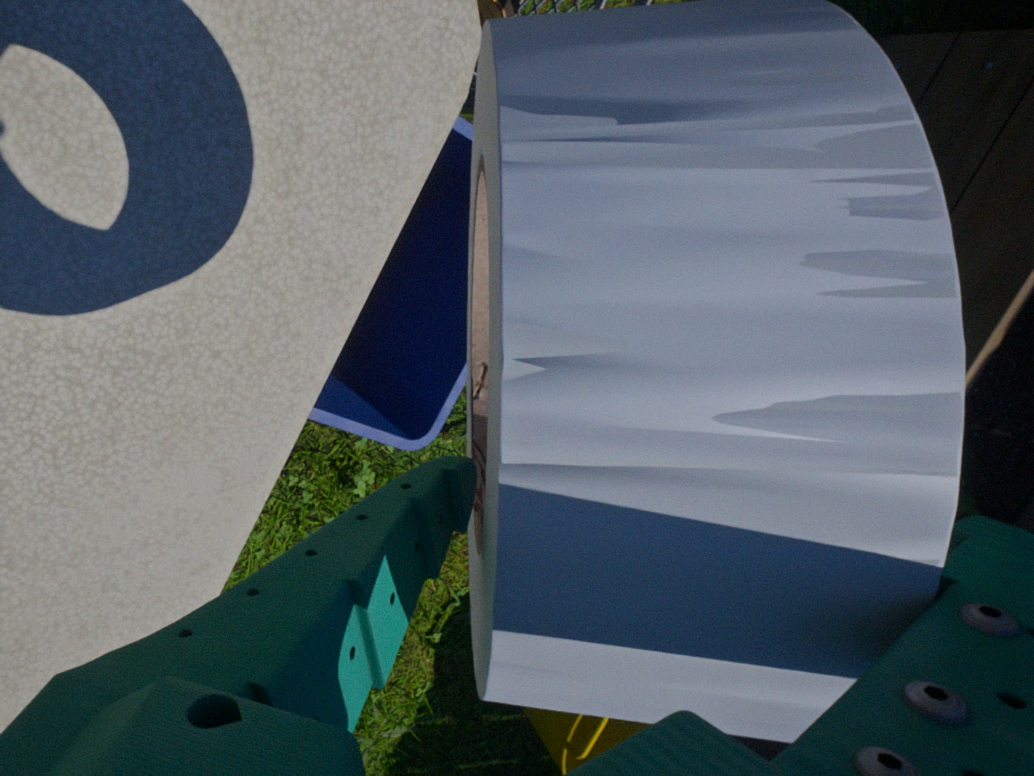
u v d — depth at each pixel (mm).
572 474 73
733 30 85
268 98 247
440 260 1014
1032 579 67
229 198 253
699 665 78
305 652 76
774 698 79
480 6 991
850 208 69
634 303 71
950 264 65
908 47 1320
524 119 81
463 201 1013
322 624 80
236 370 276
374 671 90
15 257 233
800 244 69
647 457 71
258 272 266
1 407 247
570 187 76
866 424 66
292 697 73
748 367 68
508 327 74
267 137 251
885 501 66
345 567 88
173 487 282
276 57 243
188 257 254
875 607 69
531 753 1739
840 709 57
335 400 921
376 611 89
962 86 1224
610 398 71
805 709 79
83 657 292
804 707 79
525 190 77
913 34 1321
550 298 73
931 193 67
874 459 66
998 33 1205
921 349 65
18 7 212
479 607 109
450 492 110
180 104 237
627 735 1518
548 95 82
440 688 1540
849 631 71
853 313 66
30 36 215
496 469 77
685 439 70
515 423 74
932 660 60
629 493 72
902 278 66
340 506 1280
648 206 73
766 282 69
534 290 74
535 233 75
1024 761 51
